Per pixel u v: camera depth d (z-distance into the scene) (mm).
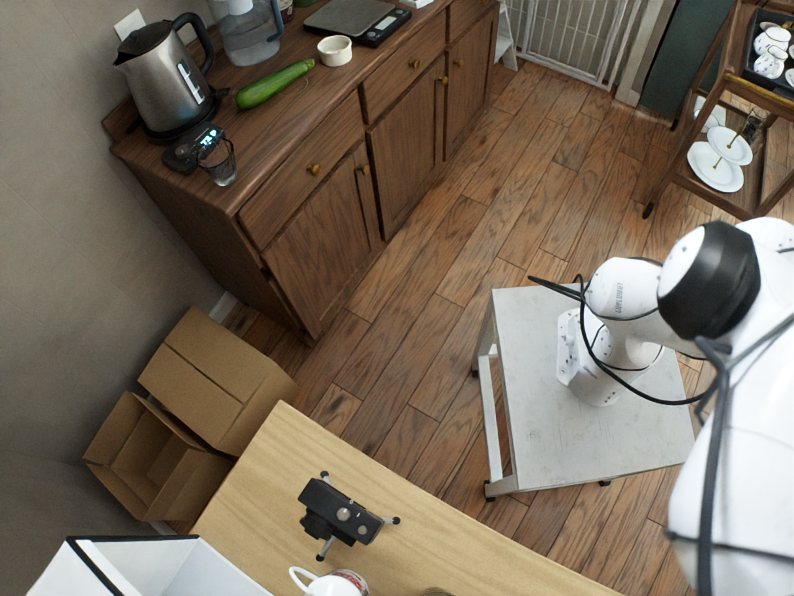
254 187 809
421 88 1239
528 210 1799
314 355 1583
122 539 447
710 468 185
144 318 1287
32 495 861
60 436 1113
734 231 292
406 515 657
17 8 590
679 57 1710
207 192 798
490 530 640
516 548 624
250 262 1024
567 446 862
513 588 597
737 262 272
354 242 1377
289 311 1243
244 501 674
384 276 1703
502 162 1915
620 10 1697
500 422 1448
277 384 1347
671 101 1925
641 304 583
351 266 1444
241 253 1004
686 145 1374
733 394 225
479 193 1847
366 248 1481
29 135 705
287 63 957
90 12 688
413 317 1625
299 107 882
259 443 715
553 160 1910
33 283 863
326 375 1549
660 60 1784
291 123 862
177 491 1157
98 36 730
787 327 217
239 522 659
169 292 1344
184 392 1241
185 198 903
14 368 888
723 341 286
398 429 1458
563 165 1896
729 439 206
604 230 1742
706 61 1568
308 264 1189
